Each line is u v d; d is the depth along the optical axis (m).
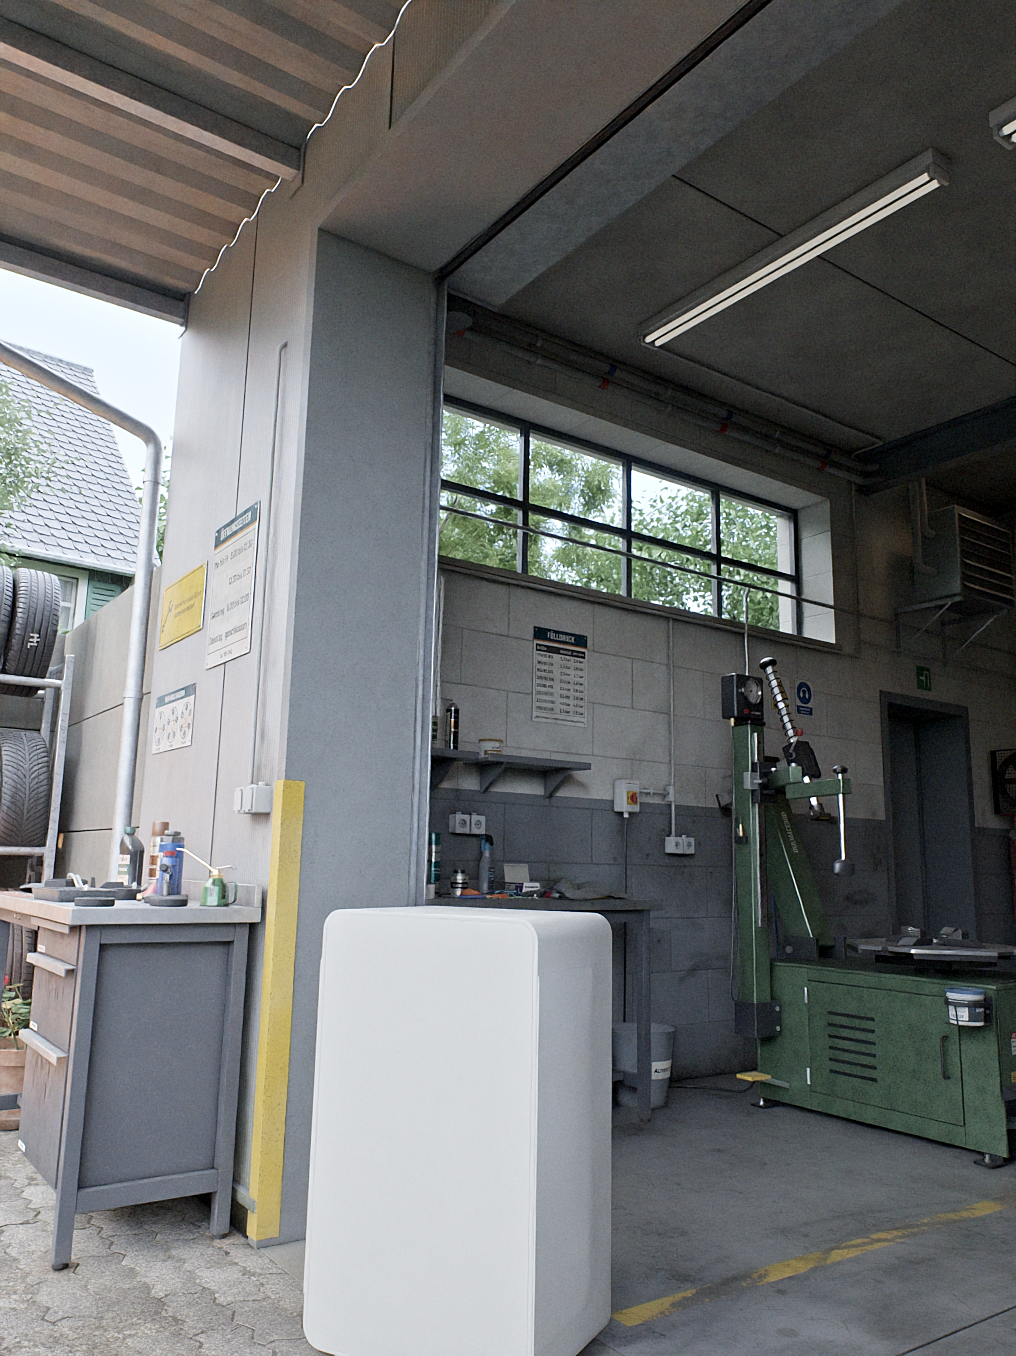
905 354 5.119
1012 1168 3.489
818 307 4.712
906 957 4.046
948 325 4.841
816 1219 2.929
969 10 3.080
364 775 2.971
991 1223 2.929
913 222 4.084
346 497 3.063
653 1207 3.002
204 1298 2.310
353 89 3.072
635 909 4.072
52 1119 2.616
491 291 3.499
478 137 2.733
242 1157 2.773
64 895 2.865
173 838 3.088
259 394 3.425
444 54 2.591
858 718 6.018
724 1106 4.316
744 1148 3.666
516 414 5.094
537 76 2.518
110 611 4.859
